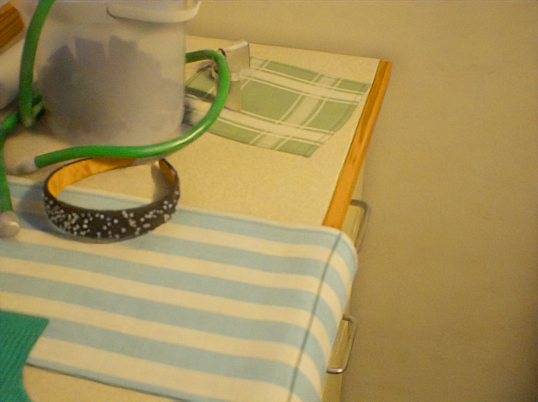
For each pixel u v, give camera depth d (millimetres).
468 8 1072
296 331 717
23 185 893
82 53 999
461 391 1505
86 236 811
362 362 1528
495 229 1270
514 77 1112
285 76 1092
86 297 758
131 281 775
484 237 1285
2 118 1011
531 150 1172
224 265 793
